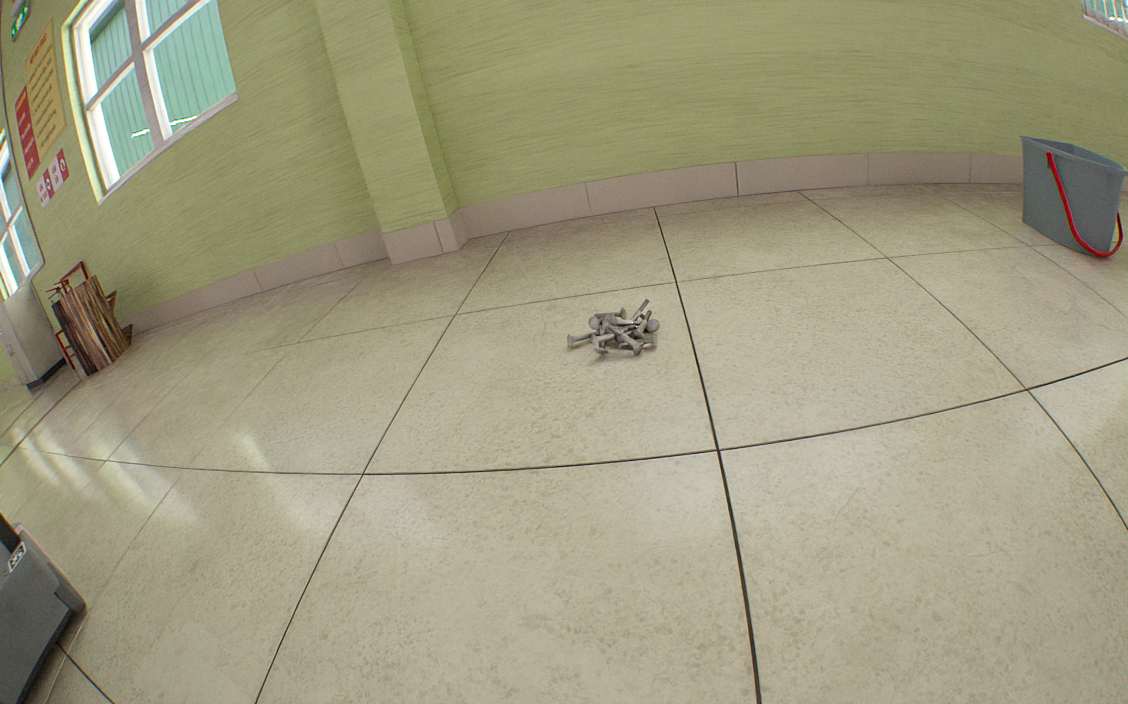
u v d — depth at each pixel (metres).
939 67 1.069
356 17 1.100
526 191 1.509
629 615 0.384
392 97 1.247
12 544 0.307
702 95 1.283
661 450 0.564
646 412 0.632
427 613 0.419
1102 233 0.619
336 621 0.416
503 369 0.805
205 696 0.312
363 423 0.746
